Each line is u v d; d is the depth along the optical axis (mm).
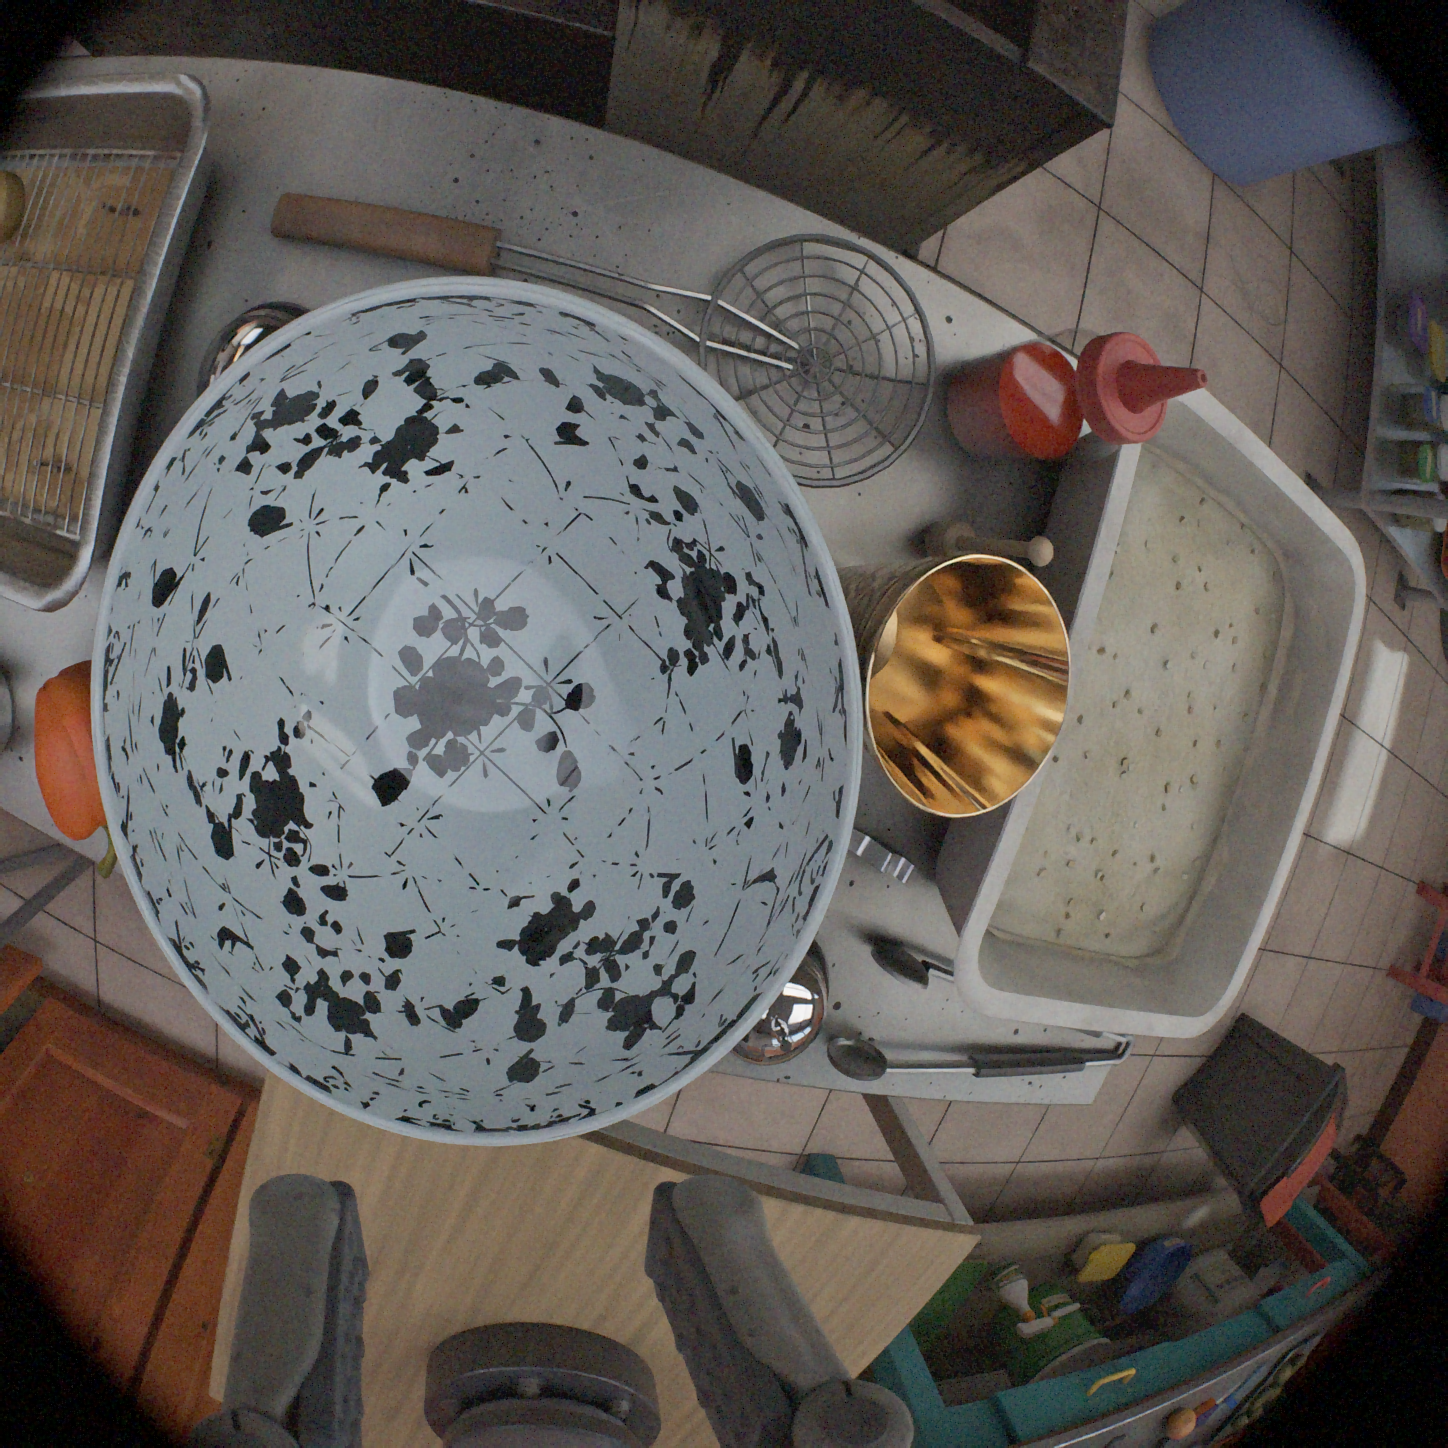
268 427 262
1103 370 283
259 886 314
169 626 268
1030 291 1325
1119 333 281
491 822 394
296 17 331
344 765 368
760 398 393
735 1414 57
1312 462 1527
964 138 328
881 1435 50
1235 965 421
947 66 275
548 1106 300
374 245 334
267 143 322
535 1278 471
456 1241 454
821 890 288
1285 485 357
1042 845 434
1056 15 244
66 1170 807
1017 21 292
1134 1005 410
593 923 375
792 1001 418
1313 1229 1482
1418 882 1986
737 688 354
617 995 345
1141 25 1247
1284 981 1847
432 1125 283
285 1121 416
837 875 286
